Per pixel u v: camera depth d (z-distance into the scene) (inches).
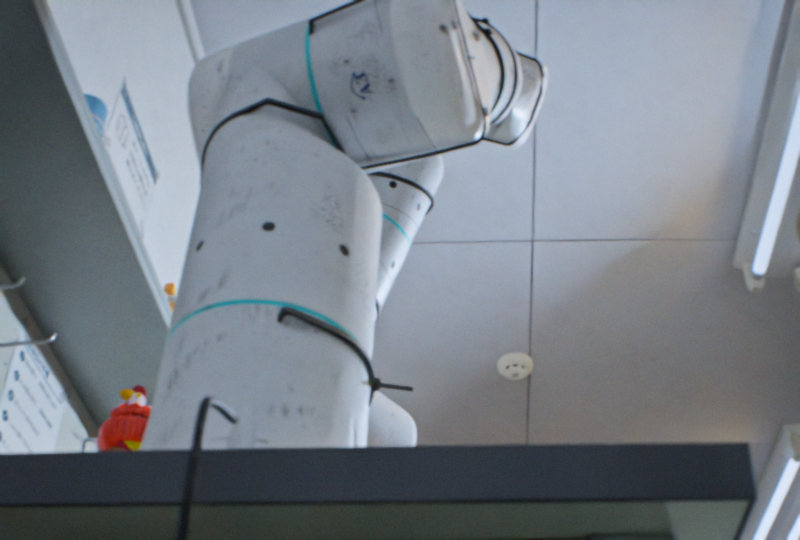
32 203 42.33
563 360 115.90
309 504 17.27
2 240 44.35
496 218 96.71
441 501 17.06
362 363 22.90
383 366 118.02
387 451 17.60
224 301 21.79
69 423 53.76
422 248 100.70
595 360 115.67
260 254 22.35
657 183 91.78
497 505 17.17
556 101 84.12
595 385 119.88
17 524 18.36
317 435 20.47
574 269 102.57
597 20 76.77
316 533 18.27
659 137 86.98
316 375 21.27
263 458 17.72
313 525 18.00
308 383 21.03
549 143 88.26
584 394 121.54
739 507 16.98
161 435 20.36
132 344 51.04
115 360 52.25
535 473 17.17
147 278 46.67
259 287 21.86
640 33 77.60
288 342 21.28
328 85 25.86
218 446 19.38
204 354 21.15
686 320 108.79
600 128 86.47
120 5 62.66
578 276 103.47
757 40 77.32
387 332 112.54
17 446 47.46
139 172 67.45
